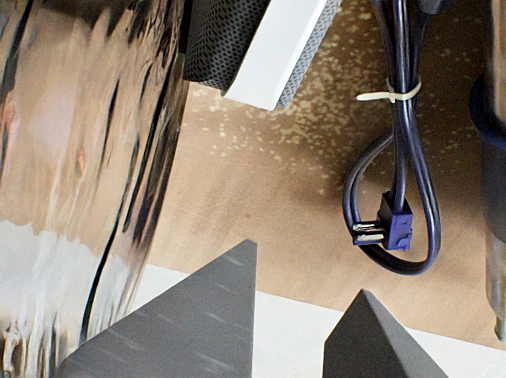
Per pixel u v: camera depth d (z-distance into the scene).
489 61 0.426
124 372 0.119
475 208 0.536
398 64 0.454
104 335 0.124
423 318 0.593
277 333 1.866
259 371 1.939
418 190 0.530
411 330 1.845
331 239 0.555
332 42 0.474
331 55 0.478
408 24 0.447
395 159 0.483
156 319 0.133
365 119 0.502
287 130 0.508
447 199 0.533
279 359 1.913
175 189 0.537
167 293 0.140
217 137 0.513
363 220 0.545
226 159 0.522
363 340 0.167
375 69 0.482
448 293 0.579
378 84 0.488
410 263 0.523
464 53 0.474
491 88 0.432
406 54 0.454
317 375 1.940
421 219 0.543
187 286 0.145
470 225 0.544
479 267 0.564
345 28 0.468
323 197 0.536
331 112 0.500
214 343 0.135
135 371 0.121
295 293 0.584
